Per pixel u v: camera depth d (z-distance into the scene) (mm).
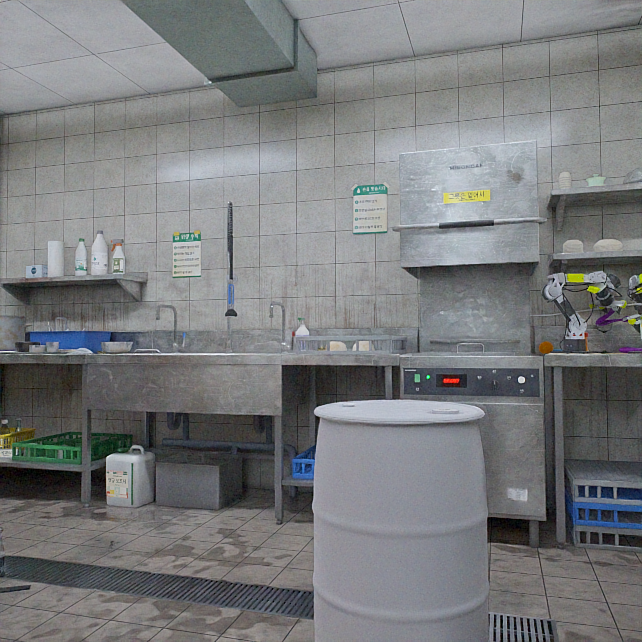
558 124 3349
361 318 3634
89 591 2236
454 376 2760
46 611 2071
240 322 3863
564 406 3287
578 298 3287
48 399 4270
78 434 4051
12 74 3803
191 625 1962
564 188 3046
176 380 3210
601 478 2730
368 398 3603
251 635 1893
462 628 1480
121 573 2408
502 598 2153
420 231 2850
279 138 3831
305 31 3298
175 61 3640
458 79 3518
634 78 3246
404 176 2882
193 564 2501
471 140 3483
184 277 3990
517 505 2666
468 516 1506
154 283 4056
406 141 3594
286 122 3821
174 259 4016
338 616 1521
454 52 3530
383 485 1469
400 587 1449
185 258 3993
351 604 1492
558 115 3351
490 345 3339
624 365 2577
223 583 2301
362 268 3643
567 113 3338
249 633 1906
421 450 1474
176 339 3892
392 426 1487
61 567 2476
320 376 3695
